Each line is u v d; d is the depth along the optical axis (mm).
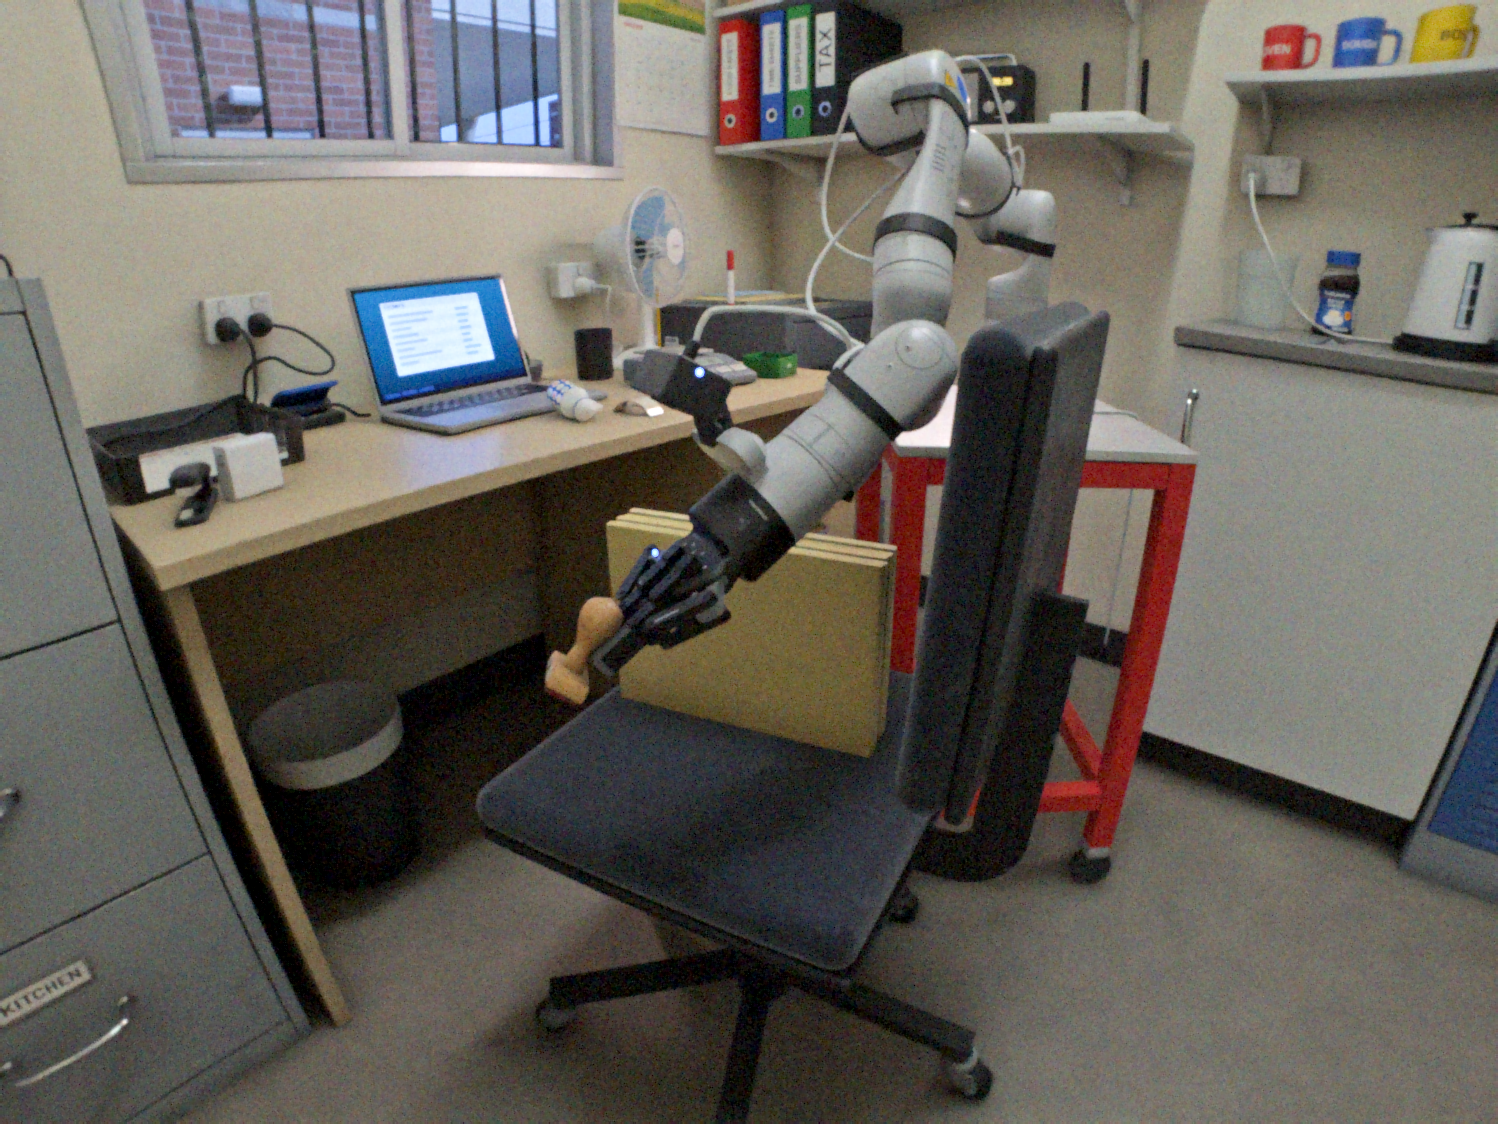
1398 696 1194
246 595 1298
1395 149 1255
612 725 901
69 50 933
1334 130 1308
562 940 1186
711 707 906
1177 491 1002
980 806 772
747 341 1830
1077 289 1759
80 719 691
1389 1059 919
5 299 570
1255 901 1217
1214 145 1459
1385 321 1363
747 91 1846
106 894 739
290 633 1383
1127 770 1182
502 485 987
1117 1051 980
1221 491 1305
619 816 755
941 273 637
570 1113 910
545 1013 999
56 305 1000
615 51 1648
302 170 1225
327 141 1306
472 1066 964
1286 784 1424
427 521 1566
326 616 1435
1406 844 1254
